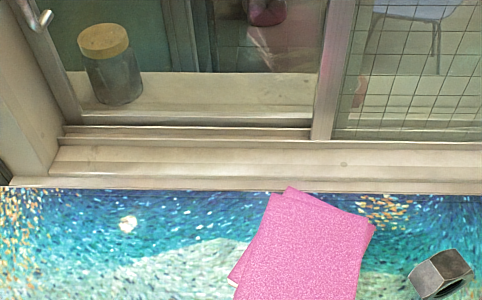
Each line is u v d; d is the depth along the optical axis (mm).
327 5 369
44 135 467
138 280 393
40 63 447
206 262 404
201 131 506
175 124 511
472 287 384
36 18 406
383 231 425
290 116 497
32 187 471
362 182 469
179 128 504
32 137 443
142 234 426
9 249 416
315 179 469
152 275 396
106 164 481
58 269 401
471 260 402
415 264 400
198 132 508
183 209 446
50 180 477
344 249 371
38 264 405
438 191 459
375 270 397
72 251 414
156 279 393
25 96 429
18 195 462
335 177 466
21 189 467
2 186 473
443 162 477
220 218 438
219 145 495
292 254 368
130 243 419
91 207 450
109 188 469
